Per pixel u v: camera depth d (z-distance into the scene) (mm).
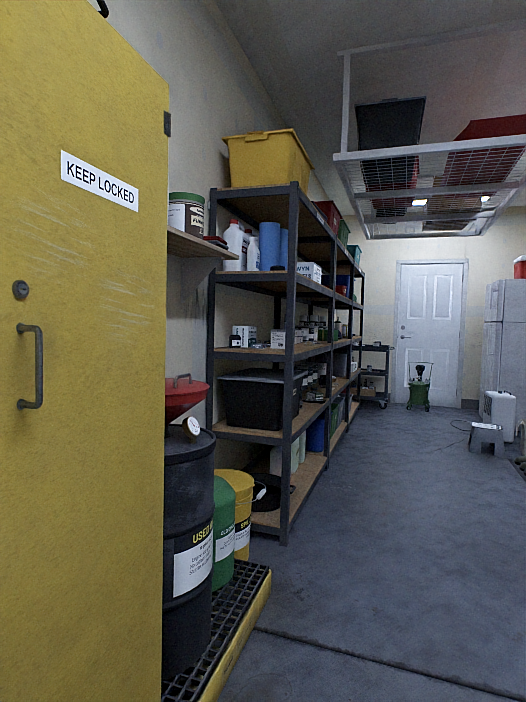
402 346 6038
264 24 2278
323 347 2853
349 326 4333
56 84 637
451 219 3770
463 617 1620
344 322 6280
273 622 1565
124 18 1478
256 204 2355
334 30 2312
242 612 1457
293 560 1979
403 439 4152
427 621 1593
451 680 1332
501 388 4509
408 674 1347
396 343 6048
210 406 2193
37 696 653
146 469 909
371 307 6146
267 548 2078
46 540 656
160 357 943
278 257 2266
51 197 637
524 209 5479
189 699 1229
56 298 654
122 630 853
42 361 587
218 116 2225
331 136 3615
